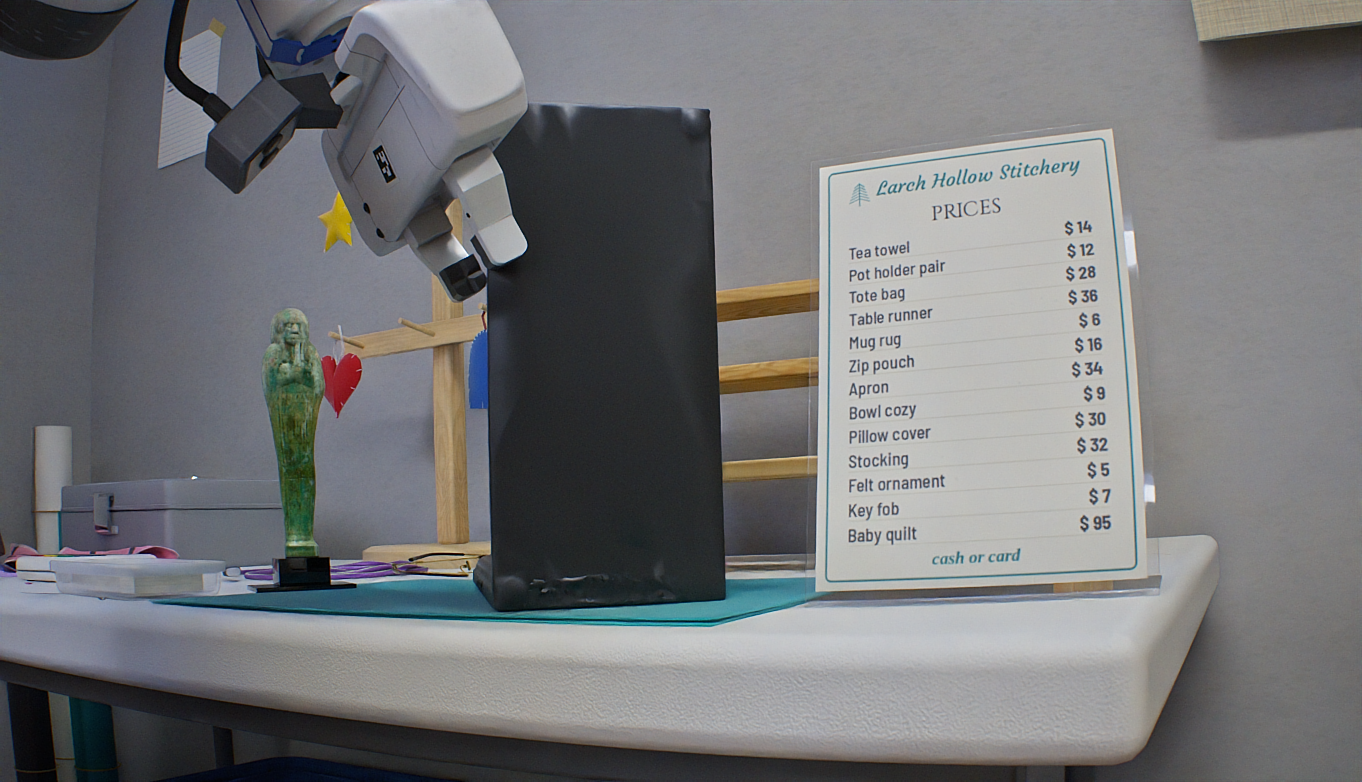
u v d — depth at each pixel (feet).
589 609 1.640
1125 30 3.142
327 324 4.565
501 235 1.634
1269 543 2.878
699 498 1.709
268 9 1.591
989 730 1.142
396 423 4.346
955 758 1.169
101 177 5.515
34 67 5.122
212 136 1.527
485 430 4.138
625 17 3.972
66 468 4.761
